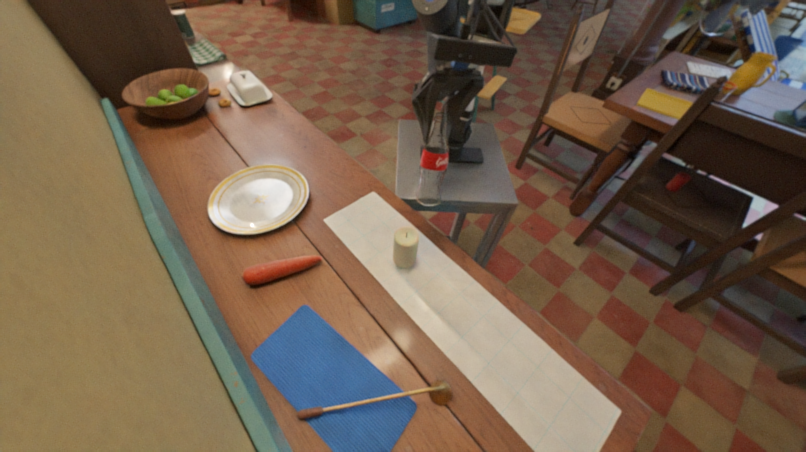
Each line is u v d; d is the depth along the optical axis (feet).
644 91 4.772
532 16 6.836
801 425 4.043
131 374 0.774
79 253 0.897
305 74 10.159
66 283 0.750
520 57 11.552
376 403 1.585
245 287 2.003
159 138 3.012
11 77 1.241
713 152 3.708
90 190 1.304
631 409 1.610
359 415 1.548
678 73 5.078
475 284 2.059
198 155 2.860
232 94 3.499
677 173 5.062
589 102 6.517
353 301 1.960
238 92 3.433
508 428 1.541
